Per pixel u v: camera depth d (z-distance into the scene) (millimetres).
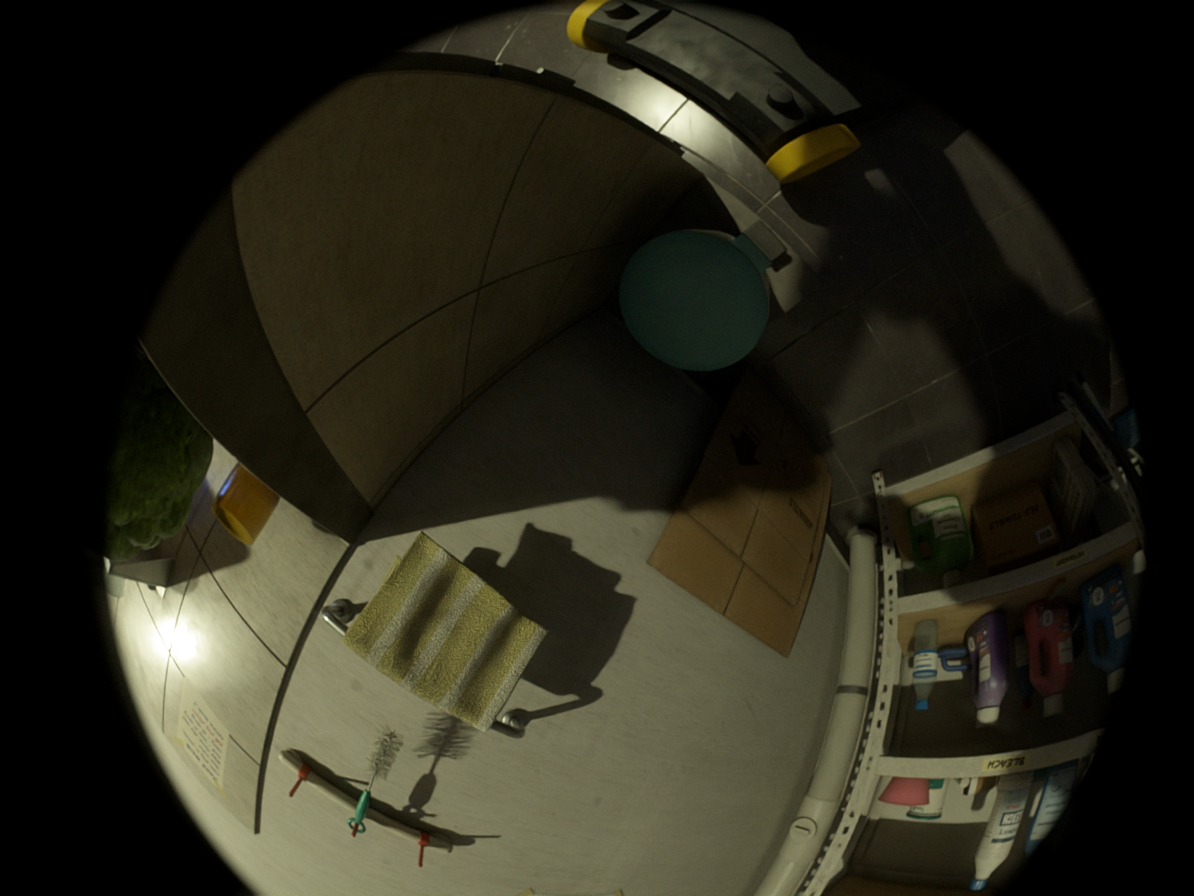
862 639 713
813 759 640
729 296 295
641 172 196
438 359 240
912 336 386
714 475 574
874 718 383
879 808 356
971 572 521
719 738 485
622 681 425
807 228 339
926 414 500
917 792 208
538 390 486
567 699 375
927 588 668
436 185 70
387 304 124
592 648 417
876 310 401
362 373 149
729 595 569
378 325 131
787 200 304
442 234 113
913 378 460
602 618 439
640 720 419
